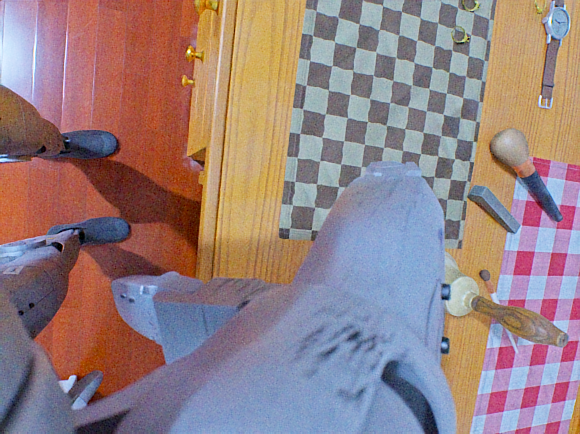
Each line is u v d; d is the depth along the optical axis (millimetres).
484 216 443
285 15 335
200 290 129
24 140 449
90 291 1005
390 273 92
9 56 873
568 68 456
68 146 922
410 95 387
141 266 1040
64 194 953
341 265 97
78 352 1016
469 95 411
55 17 892
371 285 89
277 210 358
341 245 103
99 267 1005
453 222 428
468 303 364
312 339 63
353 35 357
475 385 479
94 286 1007
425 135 400
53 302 474
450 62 397
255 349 60
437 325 109
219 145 332
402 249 97
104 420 58
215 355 61
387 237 100
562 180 478
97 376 369
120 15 937
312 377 55
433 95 396
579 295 522
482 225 444
